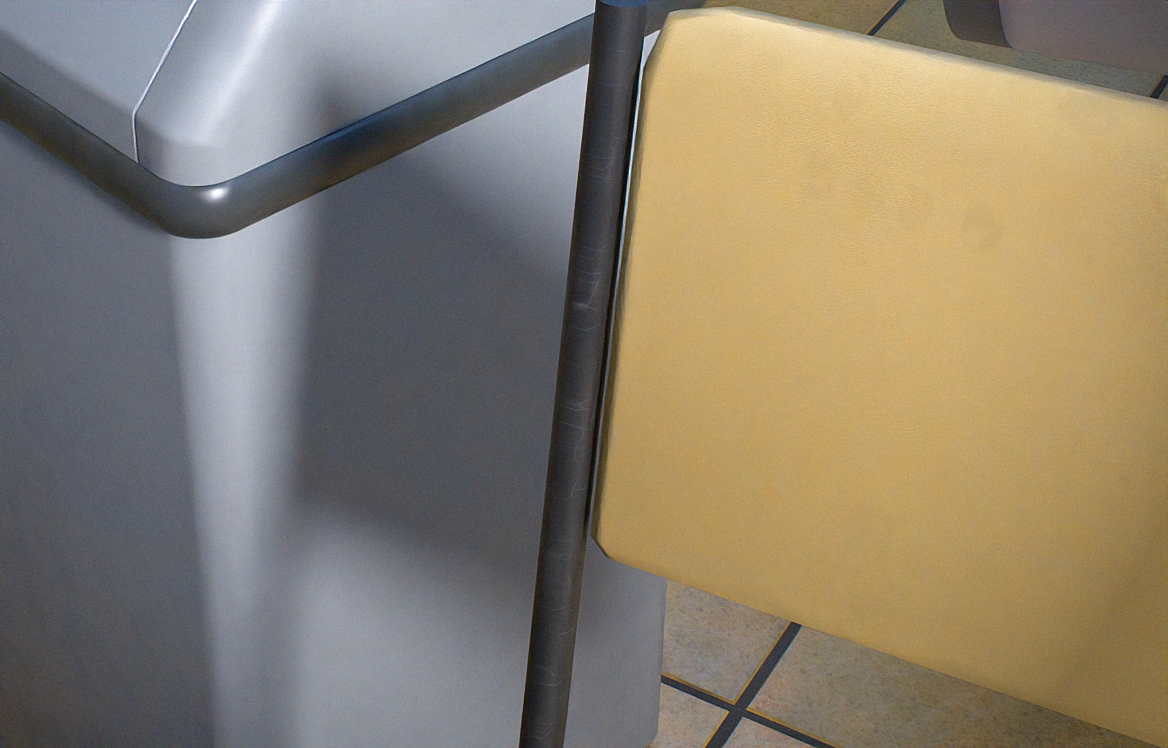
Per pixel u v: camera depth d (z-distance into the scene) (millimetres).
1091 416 734
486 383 1241
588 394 829
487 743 1395
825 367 775
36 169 1141
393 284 1150
